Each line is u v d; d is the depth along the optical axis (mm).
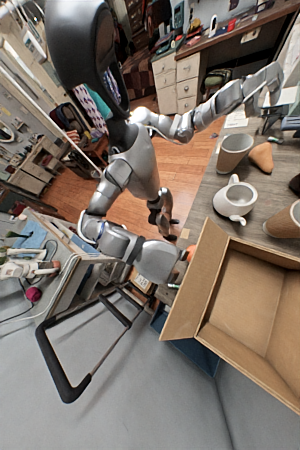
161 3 1127
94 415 340
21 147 2560
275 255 207
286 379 174
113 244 156
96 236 186
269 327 236
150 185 403
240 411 424
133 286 1081
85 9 116
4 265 421
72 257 553
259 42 1225
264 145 322
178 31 1389
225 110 260
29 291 527
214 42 1105
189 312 190
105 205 288
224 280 298
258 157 340
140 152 298
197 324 204
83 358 476
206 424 428
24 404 303
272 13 866
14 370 354
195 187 1378
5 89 2086
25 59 2088
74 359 458
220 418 465
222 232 225
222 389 554
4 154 2330
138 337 713
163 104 1940
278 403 328
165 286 352
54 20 122
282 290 245
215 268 220
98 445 292
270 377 170
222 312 276
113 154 285
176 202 1405
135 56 2716
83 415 330
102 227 186
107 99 186
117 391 419
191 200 1339
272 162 327
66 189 2658
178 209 1362
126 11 2941
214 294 295
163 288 352
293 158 336
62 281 524
